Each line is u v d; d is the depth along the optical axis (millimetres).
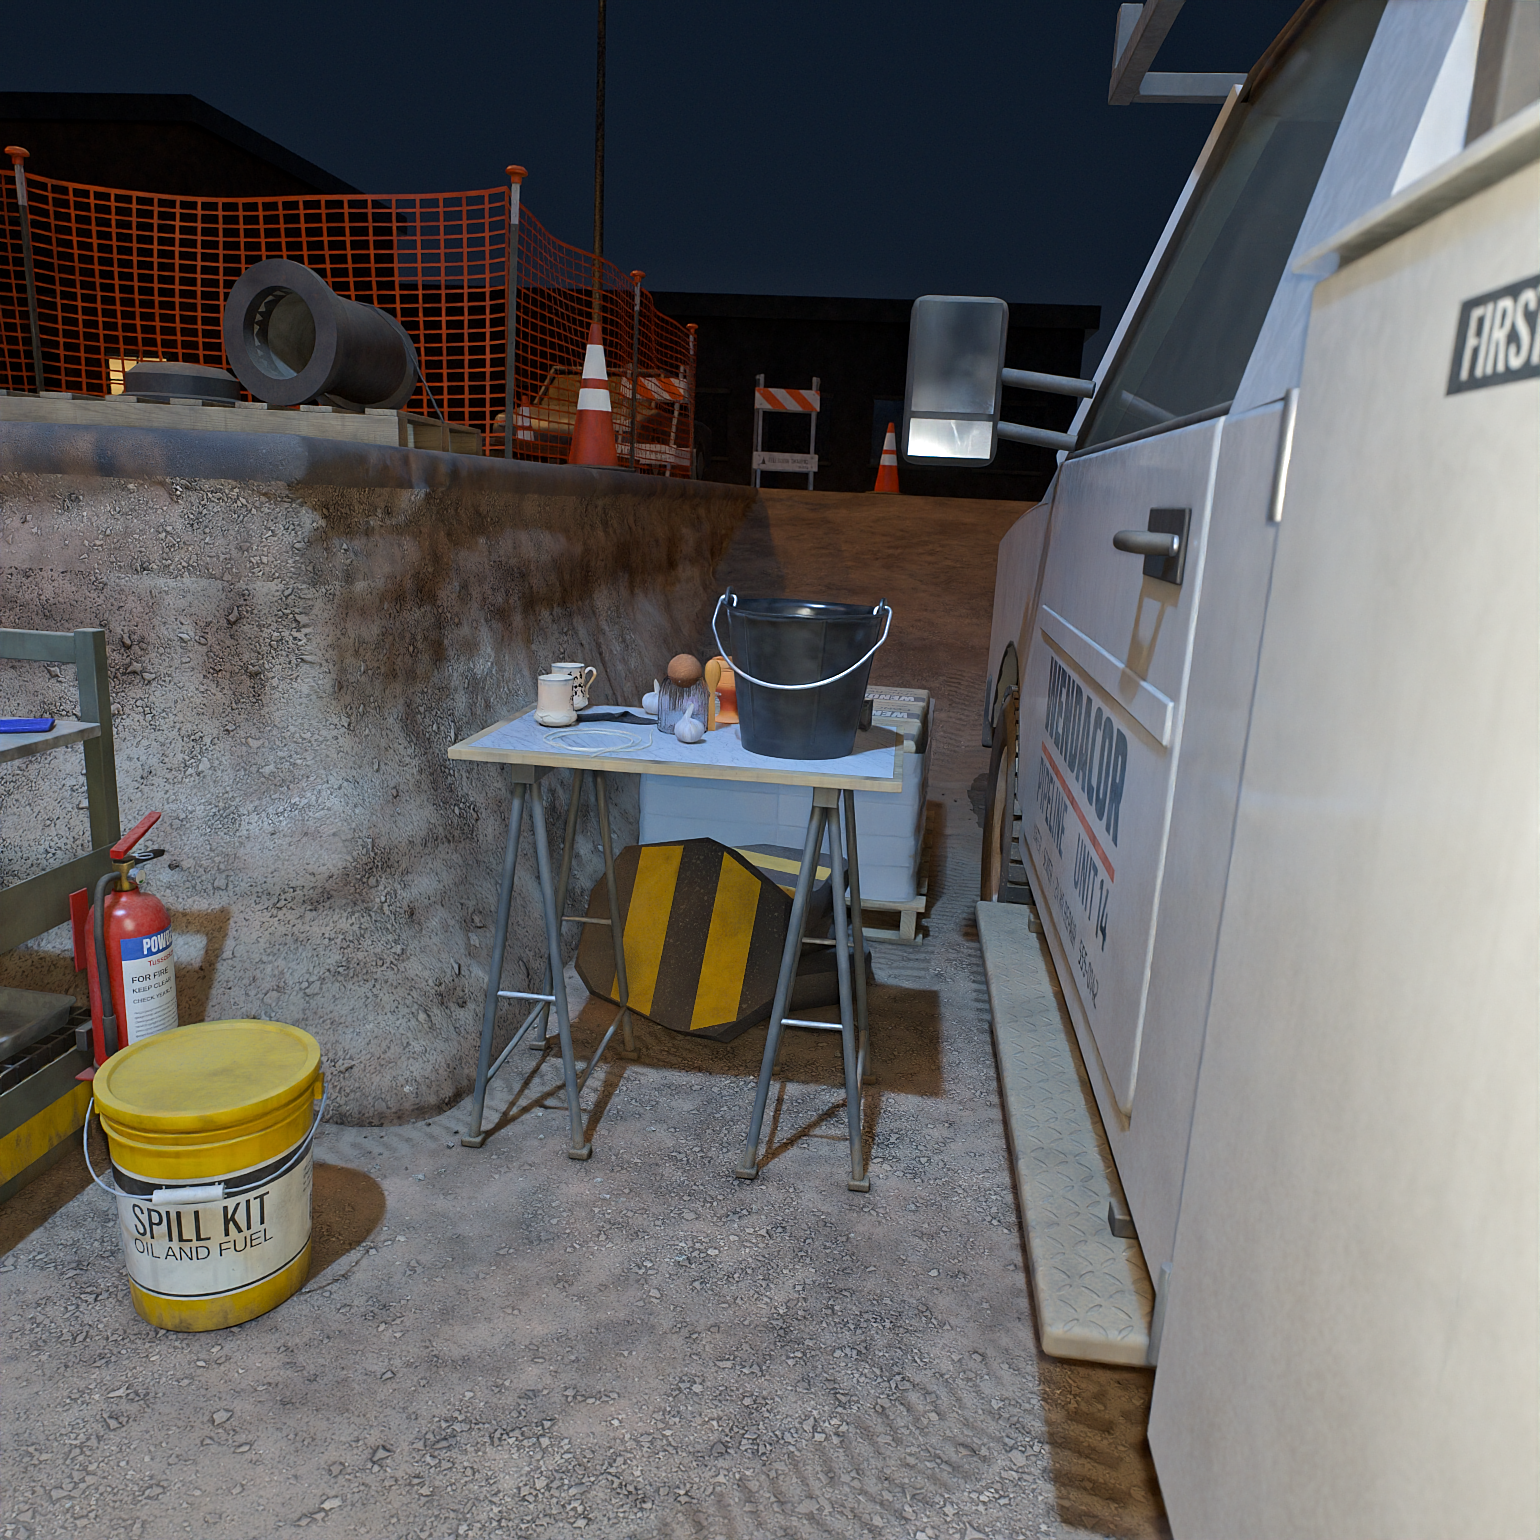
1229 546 1063
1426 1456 516
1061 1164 1581
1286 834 758
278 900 2515
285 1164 1767
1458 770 534
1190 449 1243
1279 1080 737
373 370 3614
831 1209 2135
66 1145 2175
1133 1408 1695
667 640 5855
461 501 3502
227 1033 1903
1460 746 534
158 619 2602
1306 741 734
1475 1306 485
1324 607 721
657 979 2635
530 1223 2050
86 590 2636
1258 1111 772
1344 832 662
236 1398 1631
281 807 2572
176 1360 1695
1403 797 590
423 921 2669
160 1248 1709
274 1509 1459
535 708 2472
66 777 2604
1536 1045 455
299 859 2534
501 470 3753
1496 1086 482
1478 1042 499
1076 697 1901
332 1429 1587
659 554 6212
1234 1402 776
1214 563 1110
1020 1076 1821
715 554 8048
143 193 5496
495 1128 2347
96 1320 1766
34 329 5610
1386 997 592
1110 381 2218
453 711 3278
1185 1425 883
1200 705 1122
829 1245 2032
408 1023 2456
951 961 3330
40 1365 1673
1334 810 680
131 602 2618
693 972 2620
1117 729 1529
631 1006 2631
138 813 2573
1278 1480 688
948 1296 1917
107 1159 2175
